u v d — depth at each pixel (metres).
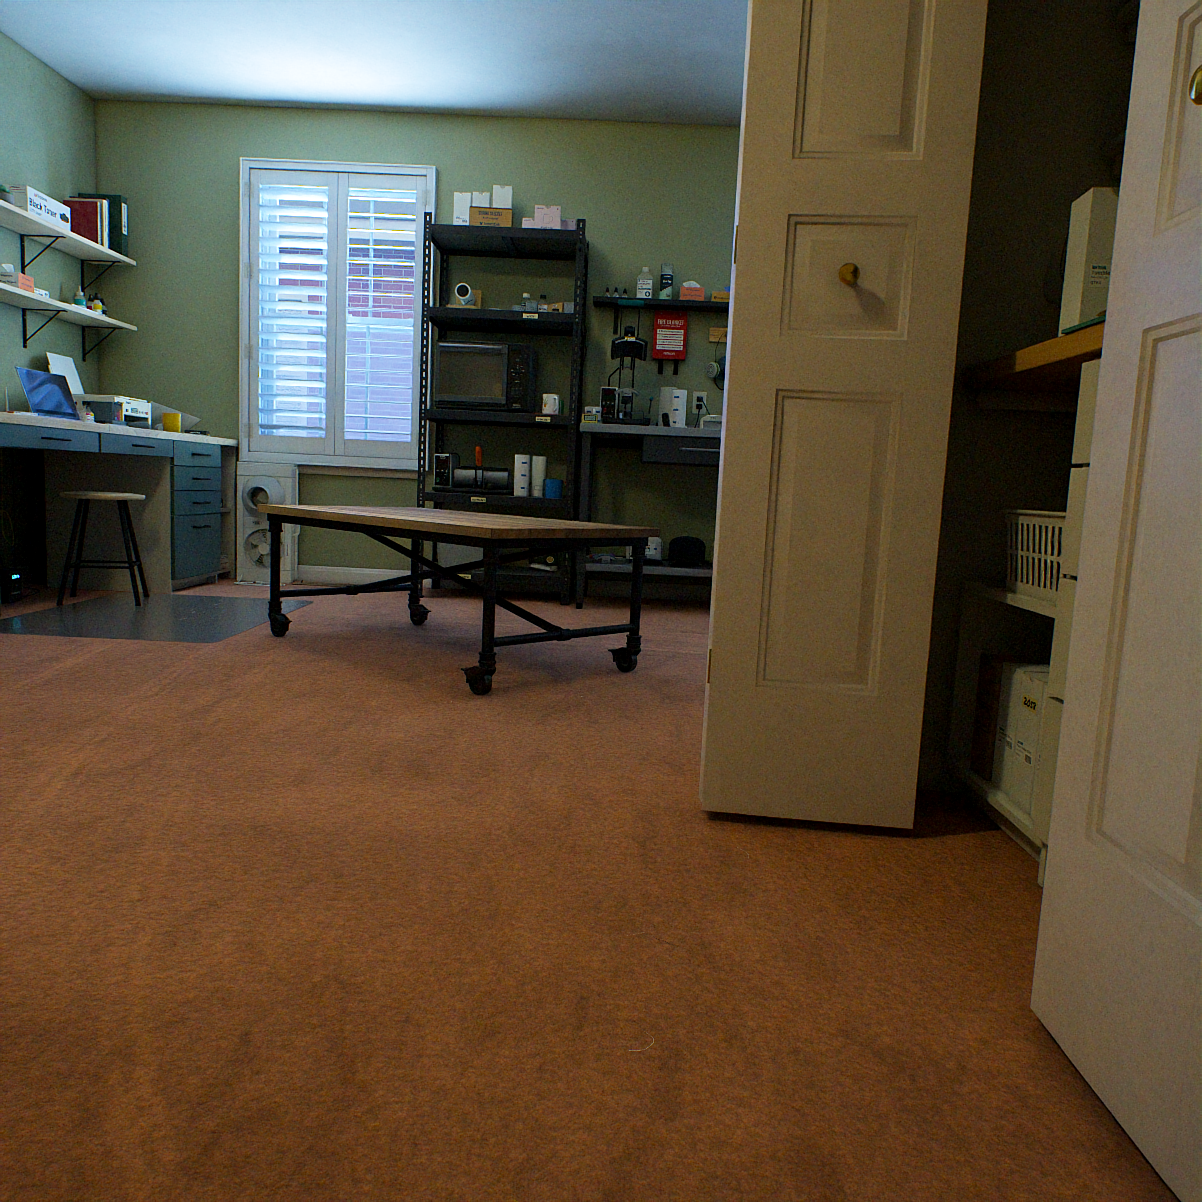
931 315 1.617
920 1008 1.155
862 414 1.653
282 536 5.113
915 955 1.289
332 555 5.278
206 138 5.024
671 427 4.538
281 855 1.519
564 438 5.172
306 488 5.236
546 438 5.174
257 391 5.129
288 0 3.857
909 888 1.509
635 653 3.146
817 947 1.298
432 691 2.729
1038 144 1.878
